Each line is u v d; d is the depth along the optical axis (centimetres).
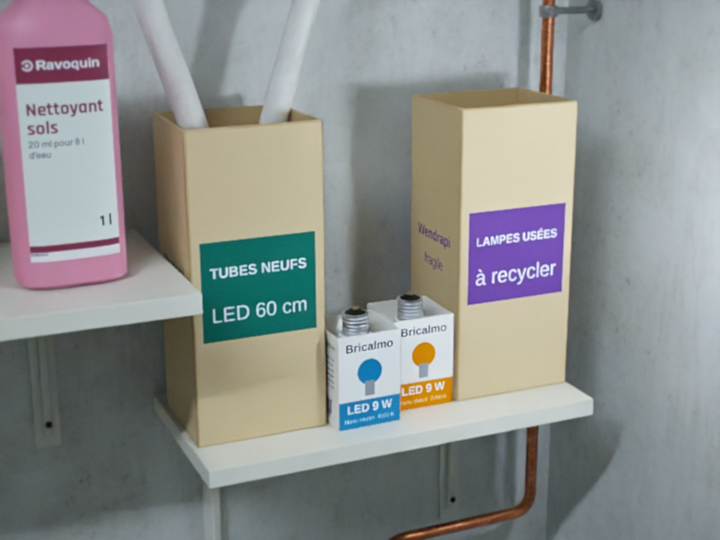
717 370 117.0
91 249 99.7
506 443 145.4
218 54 118.7
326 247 128.9
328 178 126.9
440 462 141.8
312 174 109.6
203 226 106.7
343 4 122.6
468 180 116.4
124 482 126.5
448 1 127.2
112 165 99.0
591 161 132.6
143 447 126.3
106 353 122.0
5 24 93.6
